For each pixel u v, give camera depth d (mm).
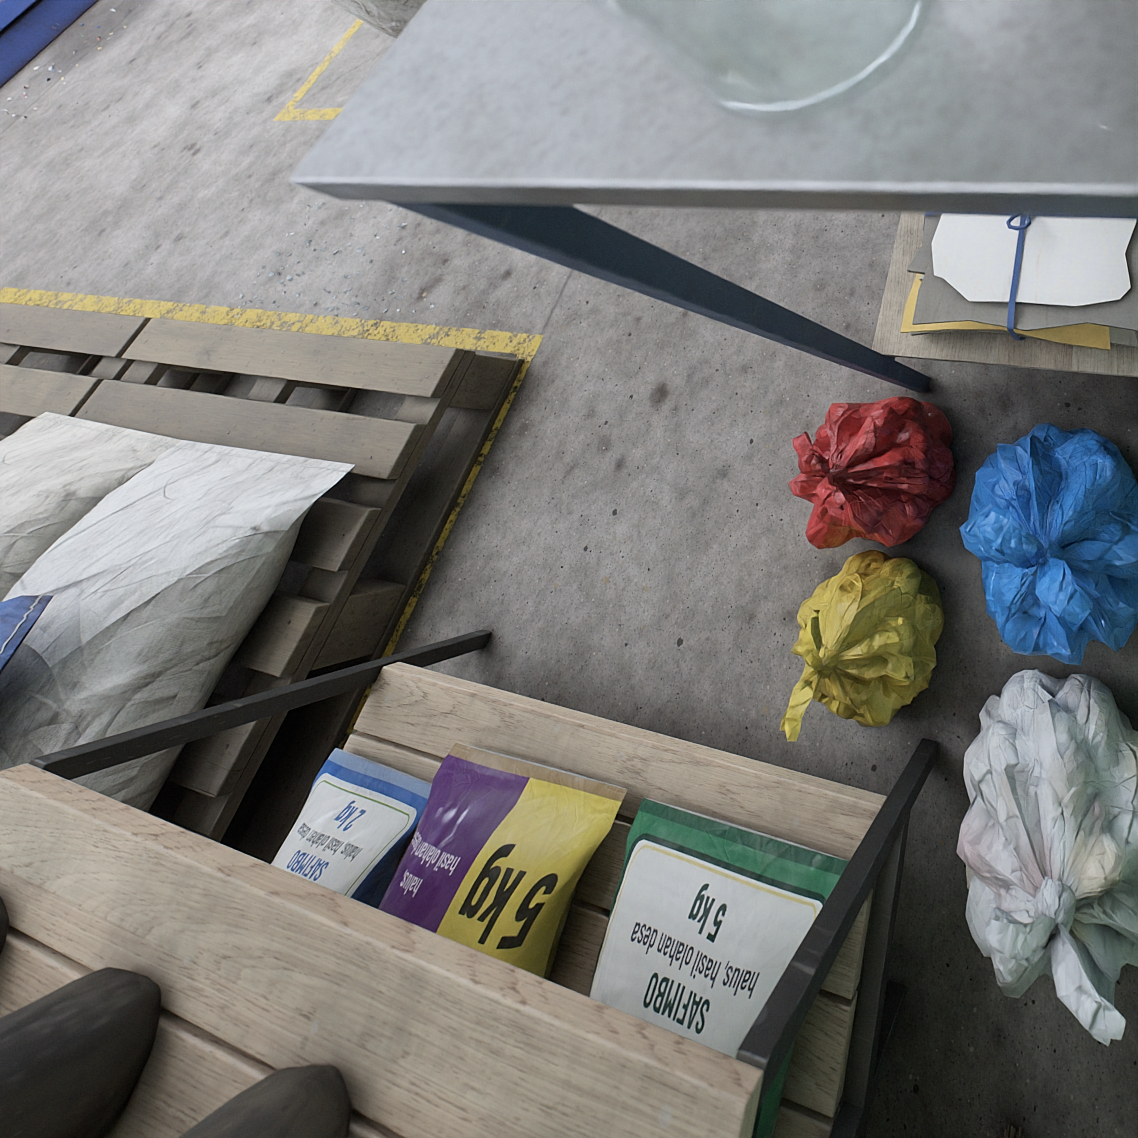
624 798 610
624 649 810
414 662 759
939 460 751
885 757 698
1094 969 459
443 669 846
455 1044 343
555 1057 332
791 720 535
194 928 396
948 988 600
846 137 159
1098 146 141
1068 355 662
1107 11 161
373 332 1173
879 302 981
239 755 725
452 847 568
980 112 153
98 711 659
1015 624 572
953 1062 576
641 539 876
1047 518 568
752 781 595
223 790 713
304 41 1784
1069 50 157
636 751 628
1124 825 514
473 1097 331
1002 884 497
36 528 823
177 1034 371
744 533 850
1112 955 460
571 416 997
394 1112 334
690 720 755
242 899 399
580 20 210
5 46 2069
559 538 902
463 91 204
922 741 690
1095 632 553
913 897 637
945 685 719
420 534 934
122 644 682
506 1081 331
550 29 211
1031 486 603
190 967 386
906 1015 597
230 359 1041
